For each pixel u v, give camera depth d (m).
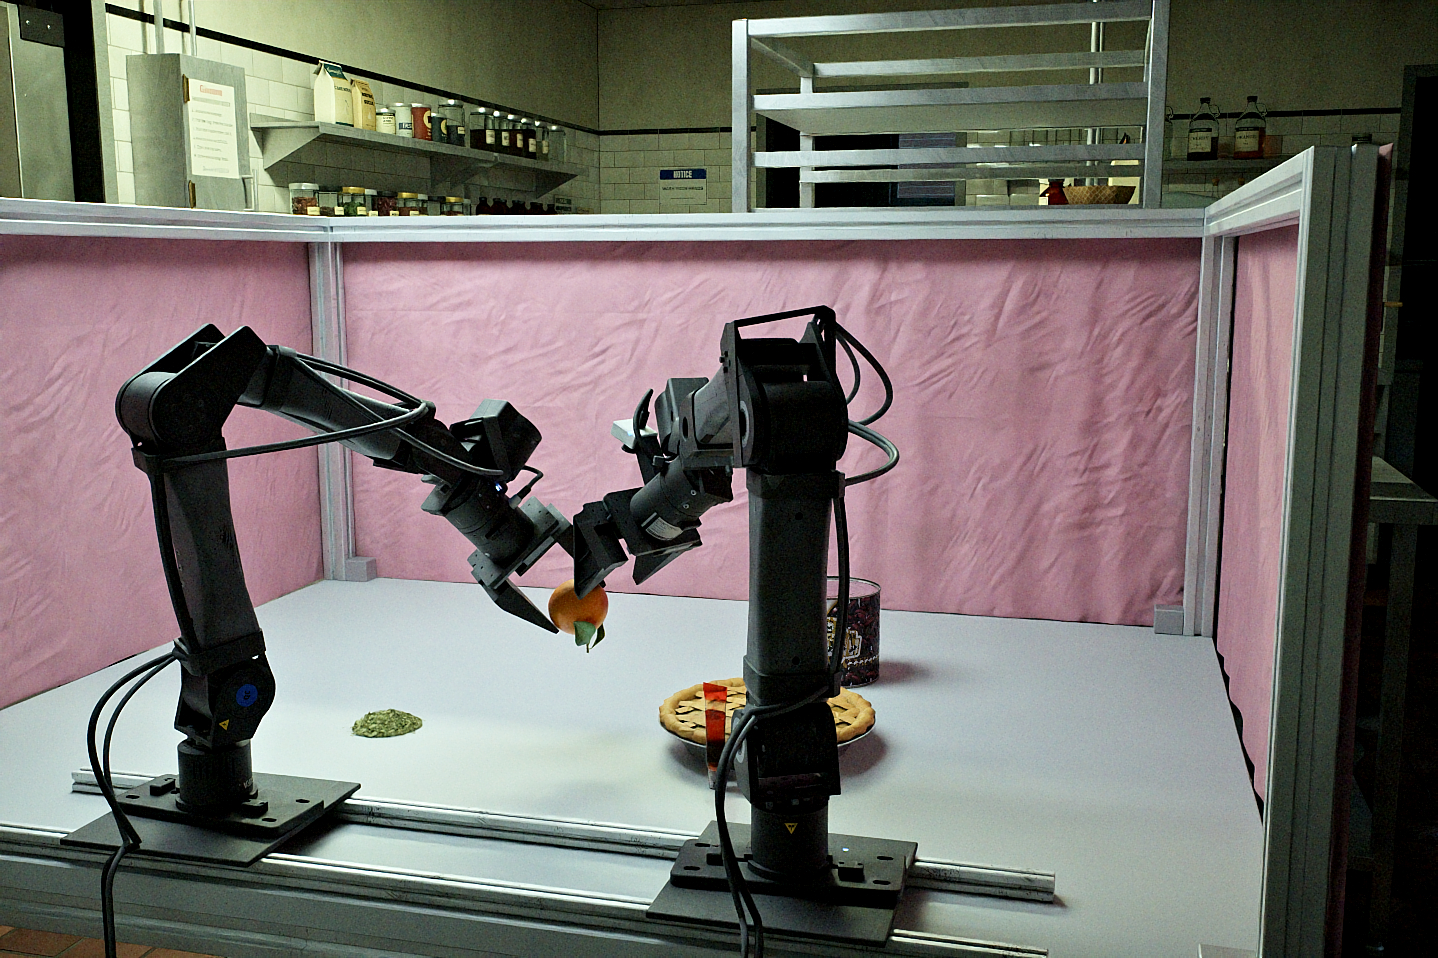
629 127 6.872
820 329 1.164
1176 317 1.994
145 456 1.198
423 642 1.983
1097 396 2.040
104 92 3.526
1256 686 1.492
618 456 2.249
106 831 1.261
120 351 1.872
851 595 1.783
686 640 1.991
